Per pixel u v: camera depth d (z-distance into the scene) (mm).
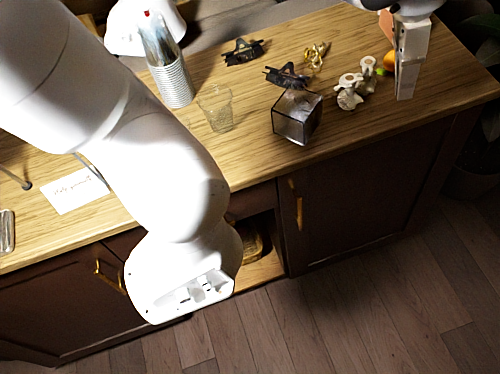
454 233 1602
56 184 833
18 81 291
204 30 1214
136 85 454
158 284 681
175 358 1513
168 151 427
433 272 1538
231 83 995
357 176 1042
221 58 1043
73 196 860
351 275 1575
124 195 440
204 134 928
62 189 843
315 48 1015
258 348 1490
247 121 929
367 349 1439
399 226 1440
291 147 877
